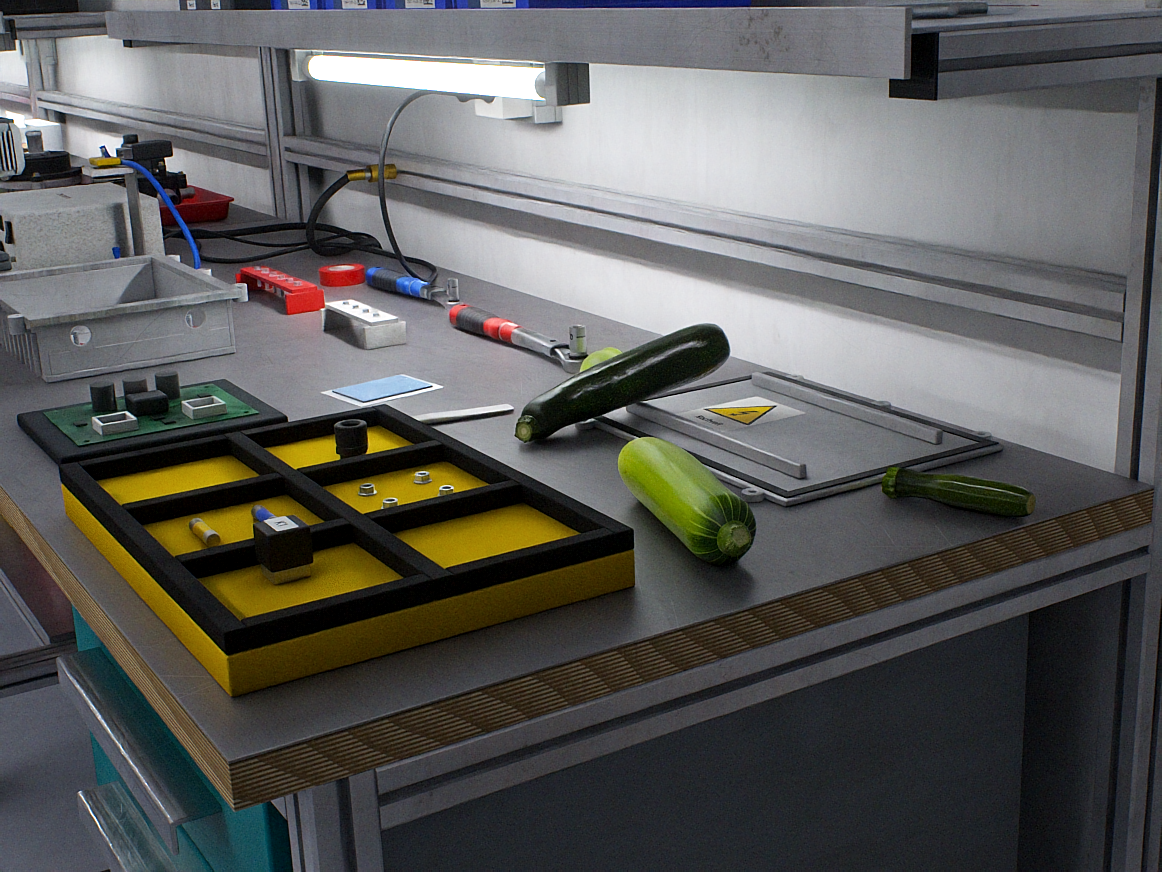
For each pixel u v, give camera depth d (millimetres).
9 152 1855
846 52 955
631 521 1100
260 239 2395
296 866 854
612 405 1311
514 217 2041
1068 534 1090
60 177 2516
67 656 1205
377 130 2368
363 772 826
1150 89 1071
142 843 1161
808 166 1506
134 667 933
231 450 1201
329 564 970
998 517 1078
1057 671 1343
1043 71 973
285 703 842
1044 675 1358
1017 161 1275
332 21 1629
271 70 2522
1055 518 1079
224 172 3033
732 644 945
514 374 1519
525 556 932
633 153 1767
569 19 1224
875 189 1429
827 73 973
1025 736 1393
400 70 1609
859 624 1000
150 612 973
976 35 936
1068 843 1371
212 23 1958
